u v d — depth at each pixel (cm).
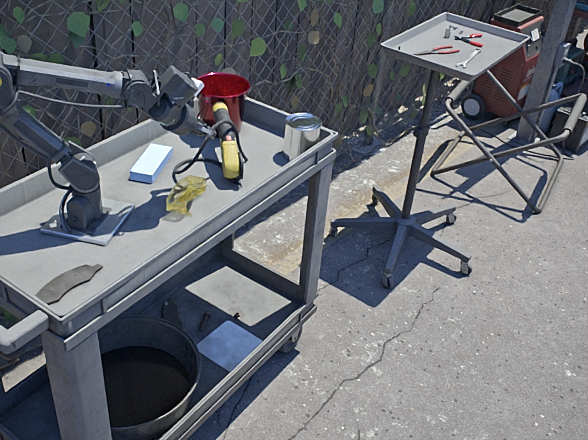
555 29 334.4
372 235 288.3
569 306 259.9
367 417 209.3
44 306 122.2
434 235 272.5
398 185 323.1
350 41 294.3
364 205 306.8
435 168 334.8
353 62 304.1
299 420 206.4
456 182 329.8
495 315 252.5
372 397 215.9
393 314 248.6
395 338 238.5
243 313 218.0
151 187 168.1
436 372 226.8
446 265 275.1
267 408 209.2
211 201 165.0
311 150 176.7
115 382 189.9
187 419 175.3
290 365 224.4
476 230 297.3
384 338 238.1
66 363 126.8
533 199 322.3
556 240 295.7
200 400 180.6
